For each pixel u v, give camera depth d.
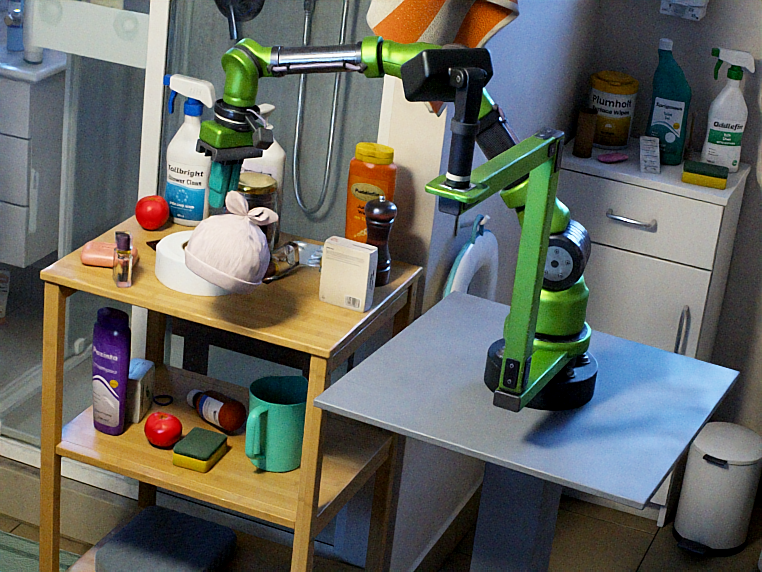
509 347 2.381
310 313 2.792
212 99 2.997
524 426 2.514
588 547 3.778
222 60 2.559
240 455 2.997
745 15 3.702
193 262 2.622
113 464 2.918
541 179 2.282
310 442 2.749
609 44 3.839
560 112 3.707
